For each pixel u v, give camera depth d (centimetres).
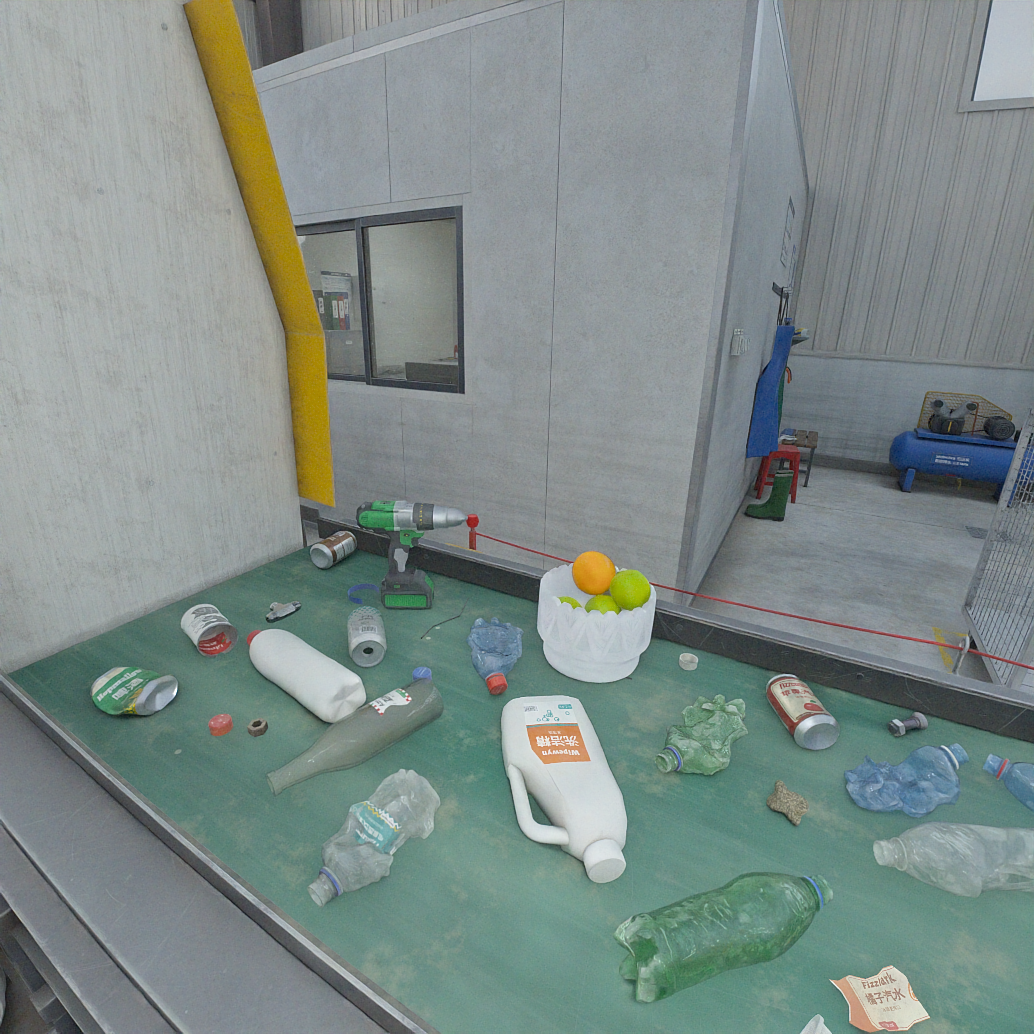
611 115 205.0
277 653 83.4
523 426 267.1
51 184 82.9
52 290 86.8
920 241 477.1
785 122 278.8
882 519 416.9
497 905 54.1
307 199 292.5
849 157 483.7
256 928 48.3
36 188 81.4
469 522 143.2
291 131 284.1
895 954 49.2
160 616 105.4
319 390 128.7
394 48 240.3
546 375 252.6
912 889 55.3
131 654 93.1
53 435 92.2
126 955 45.3
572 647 85.7
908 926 51.6
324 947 44.4
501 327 256.8
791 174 346.2
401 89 245.1
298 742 74.9
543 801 63.5
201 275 108.2
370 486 334.7
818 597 293.6
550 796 62.3
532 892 55.4
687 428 227.3
